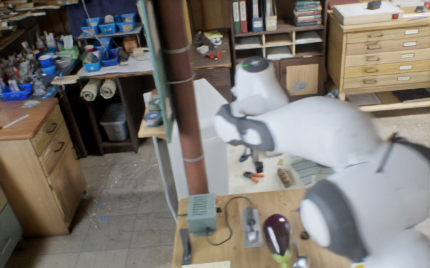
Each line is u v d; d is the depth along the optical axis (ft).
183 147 5.051
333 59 11.014
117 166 10.579
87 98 9.704
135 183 9.887
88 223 8.828
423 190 1.708
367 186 1.704
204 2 11.583
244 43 11.568
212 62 9.708
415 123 10.993
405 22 9.687
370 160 1.816
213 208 4.693
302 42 11.195
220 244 4.528
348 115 1.854
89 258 7.968
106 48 10.728
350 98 11.712
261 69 2.898
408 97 11.298
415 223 1.757
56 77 9.065
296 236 4.523
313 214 1.743
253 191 5.345
